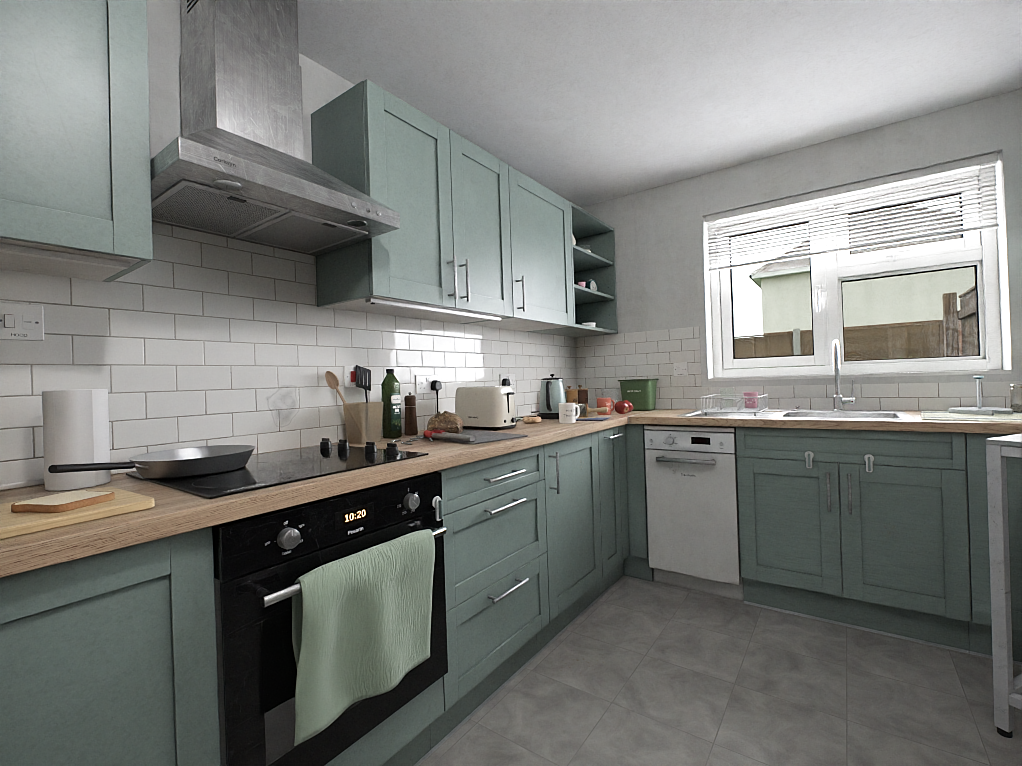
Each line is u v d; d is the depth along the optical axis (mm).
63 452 1037
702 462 2253
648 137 2394
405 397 1941
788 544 2107
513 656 1763
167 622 830
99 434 1088
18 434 1090
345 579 1004
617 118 2208
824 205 2534
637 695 1637
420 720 1294
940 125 2220
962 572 1764
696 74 1901
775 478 2134
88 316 1199
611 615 2197
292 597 966
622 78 1913
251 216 1285
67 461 1039
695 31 1662
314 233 1445
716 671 1754
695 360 2891
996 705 1403
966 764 1299
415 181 1714
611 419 2363
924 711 1508
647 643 1955
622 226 3162
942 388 2226
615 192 3094
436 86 1925
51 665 707
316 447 1598
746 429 2194
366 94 1541
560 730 1485
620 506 2461
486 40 1674
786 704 1565
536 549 1795
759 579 2172
